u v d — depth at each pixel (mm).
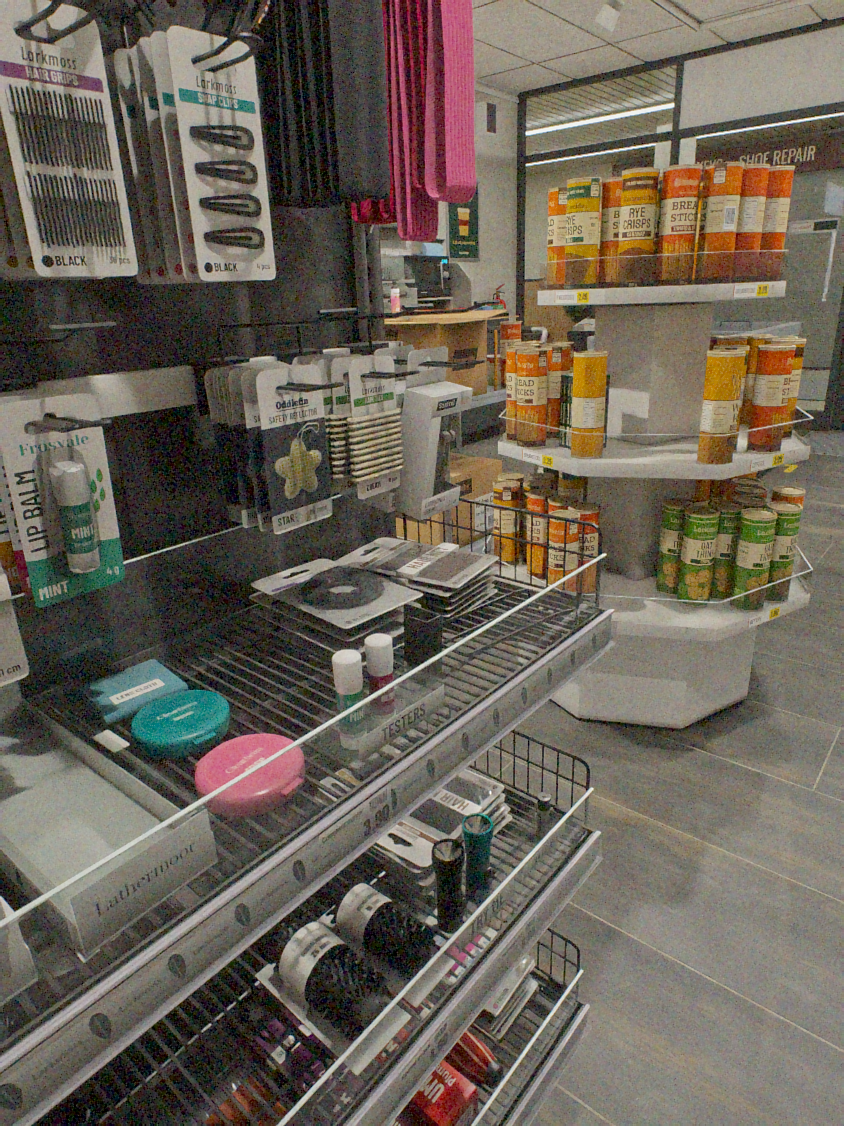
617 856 1434
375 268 749
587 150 5763
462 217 5726
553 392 1814
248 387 528
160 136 443
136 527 611
